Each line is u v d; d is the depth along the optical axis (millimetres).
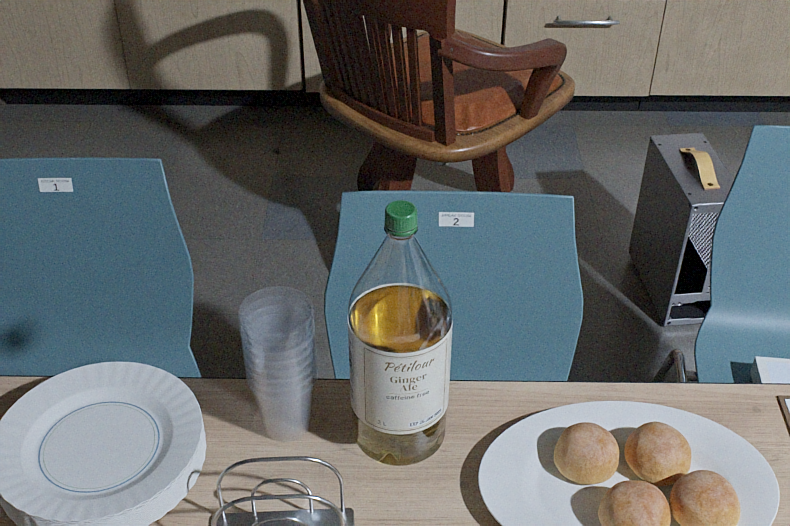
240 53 2986
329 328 1497
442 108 2027
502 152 2290
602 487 1066
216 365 2264
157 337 1600
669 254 2286
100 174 1482
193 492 1064
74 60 3008
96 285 1565
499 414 1153
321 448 1112
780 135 1549
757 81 3002
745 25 2889
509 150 2990
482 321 1493
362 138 3044
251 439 1122
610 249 2606
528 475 1072
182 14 2909
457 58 1909
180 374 1592
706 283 2282
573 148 2999
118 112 3169
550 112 2247
